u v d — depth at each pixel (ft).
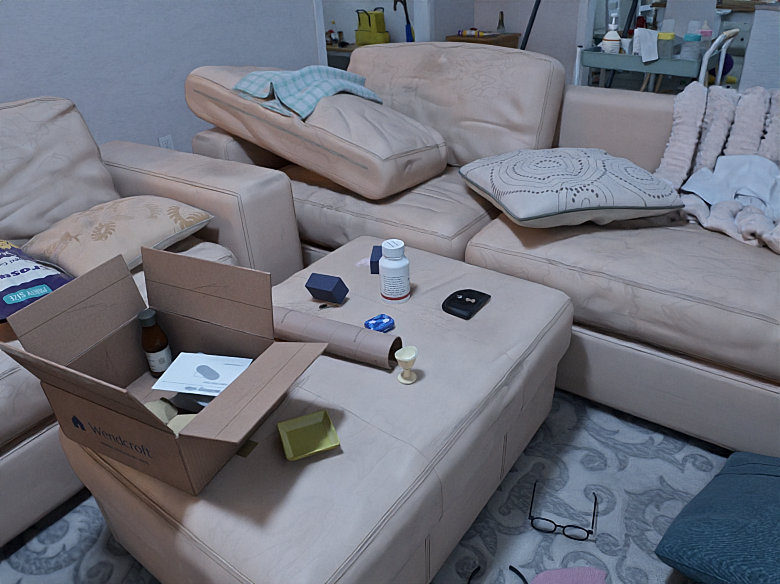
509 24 14.004
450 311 3.993
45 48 7.393
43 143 5.193
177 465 2.613
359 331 3.514
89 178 5.509
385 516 2.670
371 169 5.367
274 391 2.594
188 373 3.121
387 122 5.709
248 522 2.601
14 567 3.909
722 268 4.213
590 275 4.469
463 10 14.126
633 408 4.726
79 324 3.058
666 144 5.961
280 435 2.949
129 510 2.898
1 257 4.127
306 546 2.486
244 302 3.080
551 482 4.415
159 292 3.359
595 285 4.419
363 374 3.465
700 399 4.326
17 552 4.019
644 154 6.140
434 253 5.236
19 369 3.715
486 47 6.428
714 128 5.439
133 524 2.973
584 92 6.308
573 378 4.956
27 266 4.134
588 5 12.574
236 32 9.542
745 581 3.007
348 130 5.467
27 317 2.811
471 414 3.229
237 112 6.072
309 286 4.108
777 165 5.244
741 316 3.893
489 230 5.073
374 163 5.308
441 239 5.185
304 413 3.181
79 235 4.537
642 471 4.453
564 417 5.030
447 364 3.526
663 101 5.856
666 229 4.848
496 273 4.539
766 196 5.036
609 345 4.610
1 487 3.760
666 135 5.923
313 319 3.653
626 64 6.645
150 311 3.336
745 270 4.169
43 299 2.886
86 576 3.847
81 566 3.917
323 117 5.561
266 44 10.074
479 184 5.293
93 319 3.132
